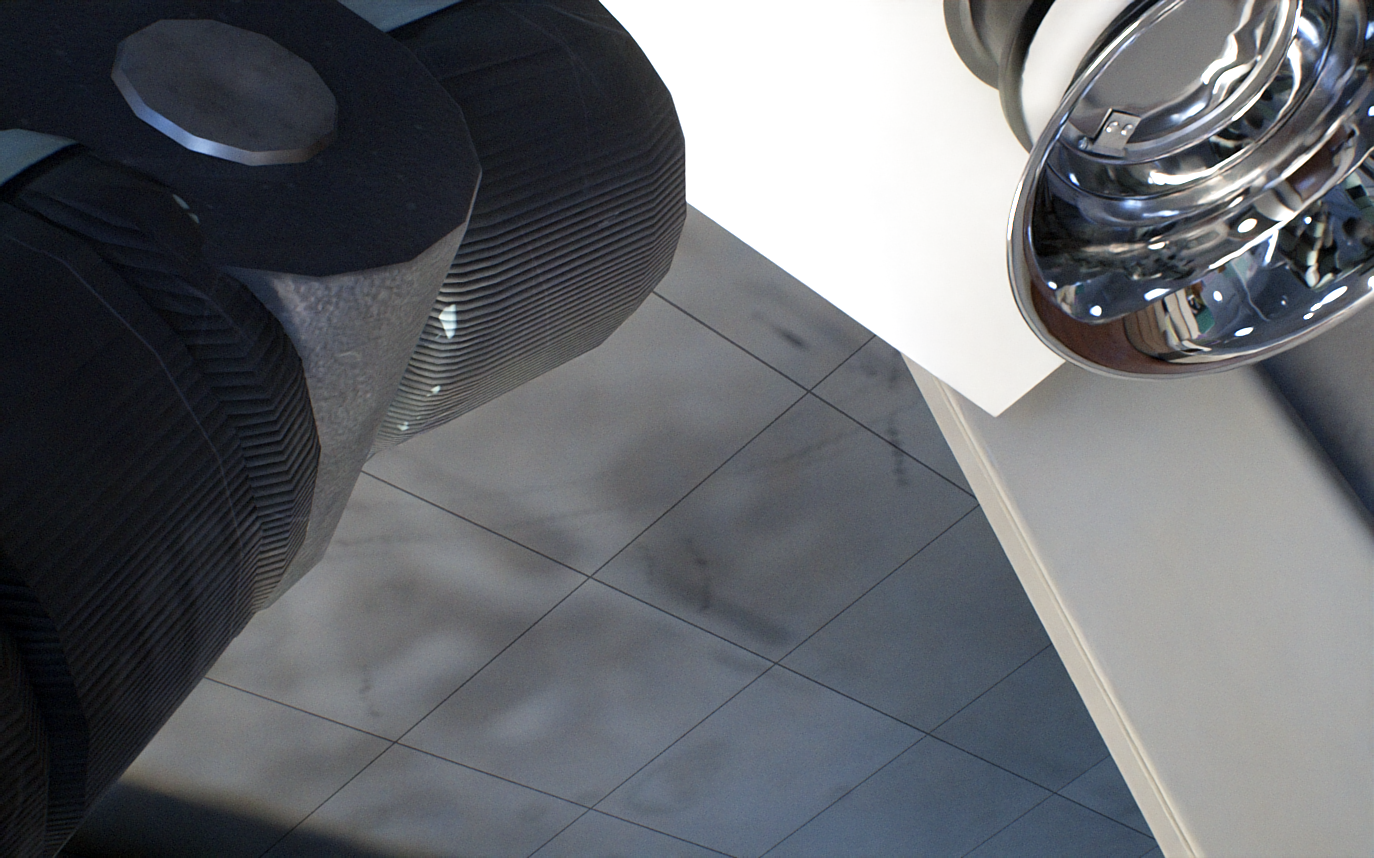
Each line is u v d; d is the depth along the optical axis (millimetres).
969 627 2041
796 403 1687
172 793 1844
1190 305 257
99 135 73
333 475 85
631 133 96
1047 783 2356
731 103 268
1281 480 308
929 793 2287
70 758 62
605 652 1881
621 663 1902
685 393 1635
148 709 66
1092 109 256
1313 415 329
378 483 1606
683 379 1621
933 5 265
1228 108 265
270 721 1805
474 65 90
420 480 1619
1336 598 293
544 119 91
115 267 67
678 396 1635
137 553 63
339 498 89
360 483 1600
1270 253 258
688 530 1776
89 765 62
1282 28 257
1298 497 305
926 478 1824
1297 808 283
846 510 1824
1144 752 306
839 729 2117
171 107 75
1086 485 335
